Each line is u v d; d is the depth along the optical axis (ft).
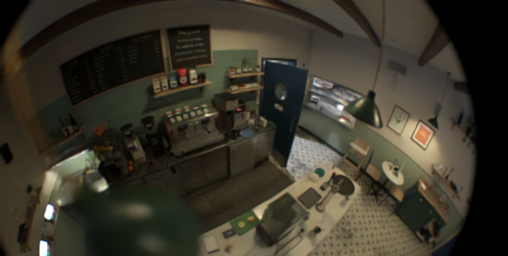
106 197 0.534
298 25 7.545
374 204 6.546
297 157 10.844
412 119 4.235
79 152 4.843
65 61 2.951
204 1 4.087
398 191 5.306
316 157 10.720
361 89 7.196
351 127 8.810
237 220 4.328
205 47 6.175
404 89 4.197
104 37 3.586
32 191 2.210
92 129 5.392
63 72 3.150
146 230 0.576
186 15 4.807
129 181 5.776
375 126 1.830
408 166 5.003
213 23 5.597
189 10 4.699
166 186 6.941
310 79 10.823
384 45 4.153
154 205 0.737
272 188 8.777
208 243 3.747
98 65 4.102
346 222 6.197
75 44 2.899
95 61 3.919
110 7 1.809
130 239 0.499
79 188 0.412
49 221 2.816
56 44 2.143
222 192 8.727
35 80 2.206
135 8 3.119
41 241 1.694
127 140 6.043
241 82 8.407
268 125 8.960
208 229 6.872
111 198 0.583
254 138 8.277
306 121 13.070
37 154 3.286
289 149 9.033
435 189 2.667
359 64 6.507
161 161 6.709
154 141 6.409
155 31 4.623
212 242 3.774
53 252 1.902
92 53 3.634
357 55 6.305
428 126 3.125
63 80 3.320
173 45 5.418
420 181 3.885
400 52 3.364
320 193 4.874
